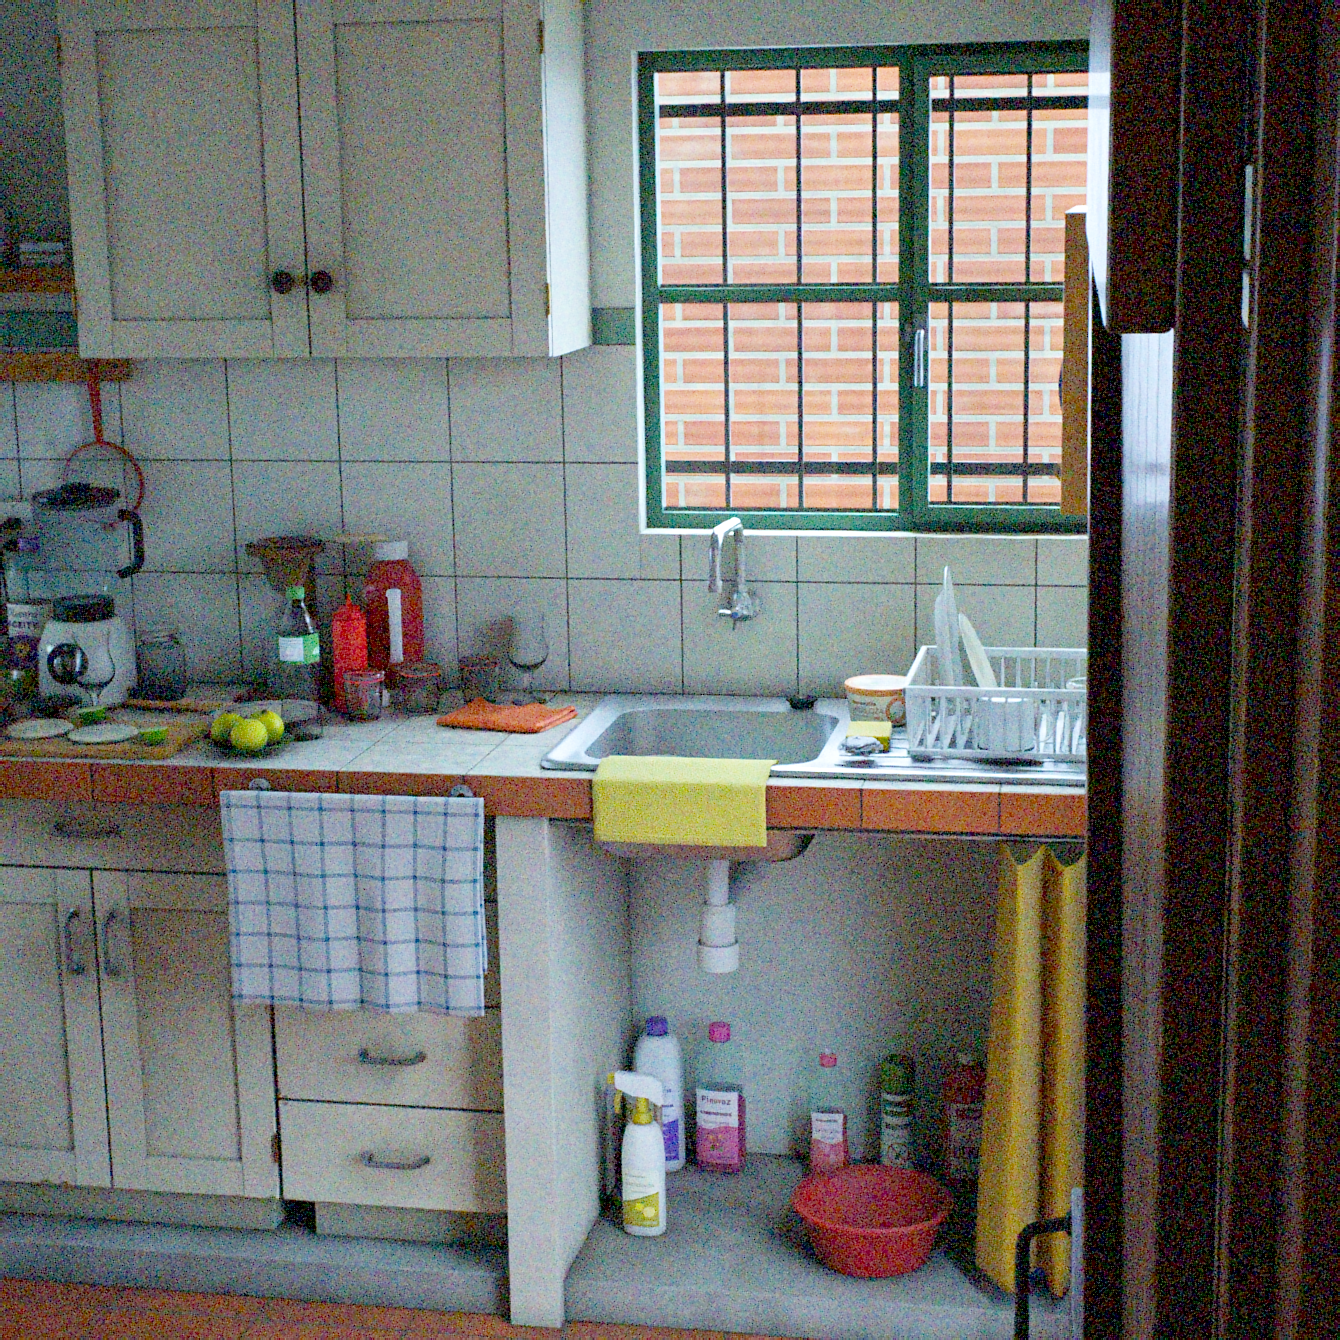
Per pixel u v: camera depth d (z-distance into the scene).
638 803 3.614
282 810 3.677
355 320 3.873
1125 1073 1.012
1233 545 0.661
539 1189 3.799
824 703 4.082
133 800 3.779
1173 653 0.669
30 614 4.248
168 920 3.924
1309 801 0.514
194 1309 3.930
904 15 3.913
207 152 3.872
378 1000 3.701
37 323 4.292
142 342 3.949
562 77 3.859
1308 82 0.550
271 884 3.710
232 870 3.711
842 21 3.933
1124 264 0.651
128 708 4.168
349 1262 3.930
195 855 3.884
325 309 3.879
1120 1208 1.045
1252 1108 0.600
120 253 3.933
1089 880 1.148
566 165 3.898
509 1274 3.877
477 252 3.820
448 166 3.802
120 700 4.164
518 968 3.732
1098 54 0.953
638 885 4.295
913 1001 4.240
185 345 3.936
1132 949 0.939
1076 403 3.406
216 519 4.301
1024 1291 1.658
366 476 4.232
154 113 3.876
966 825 3.532
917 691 3.649
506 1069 3.769
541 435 4.157
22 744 3.844
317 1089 3.925
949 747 3.758
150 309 3.942
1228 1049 0.618
